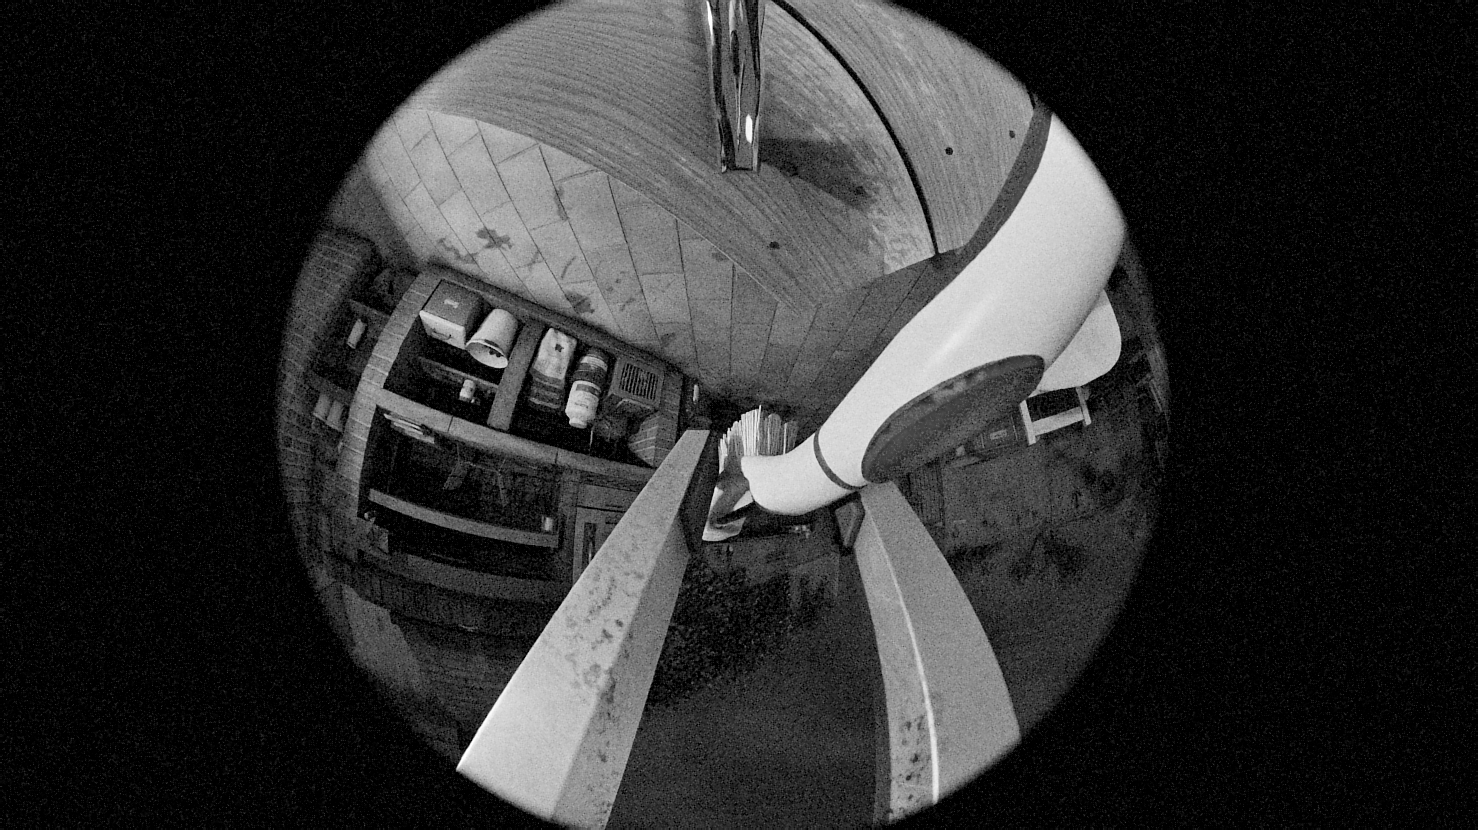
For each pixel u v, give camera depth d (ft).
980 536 9.490
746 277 3.600
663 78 0.187
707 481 0.194
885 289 3.419
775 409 8.469
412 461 2.924
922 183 0.319
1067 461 5.877
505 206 1.969
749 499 0.257
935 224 0.406
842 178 0.376
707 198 0.466
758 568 10.418
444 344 3.728
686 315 4.476
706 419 7.189
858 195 0.407
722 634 7.780
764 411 8.680
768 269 0.664
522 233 2.474
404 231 1.338
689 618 7.171
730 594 8.916
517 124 0.190
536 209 2.184
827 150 0.321
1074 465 5.358
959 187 0.281
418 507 1.950
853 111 0.220
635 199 2.357
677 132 0.308
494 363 3.955
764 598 9.778
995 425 8.133
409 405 1.977
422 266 2.199
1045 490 6.824
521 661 2.453
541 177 1.774
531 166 1.582
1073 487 5.095
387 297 2.084
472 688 1.340
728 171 0.305
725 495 0.252
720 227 0.543
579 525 3.829
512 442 3.220
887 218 0.441
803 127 0.282
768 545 11.266
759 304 4.138
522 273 3.180
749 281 3.673
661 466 0.186
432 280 2.330
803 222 0.507
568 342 4.367
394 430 2.173
